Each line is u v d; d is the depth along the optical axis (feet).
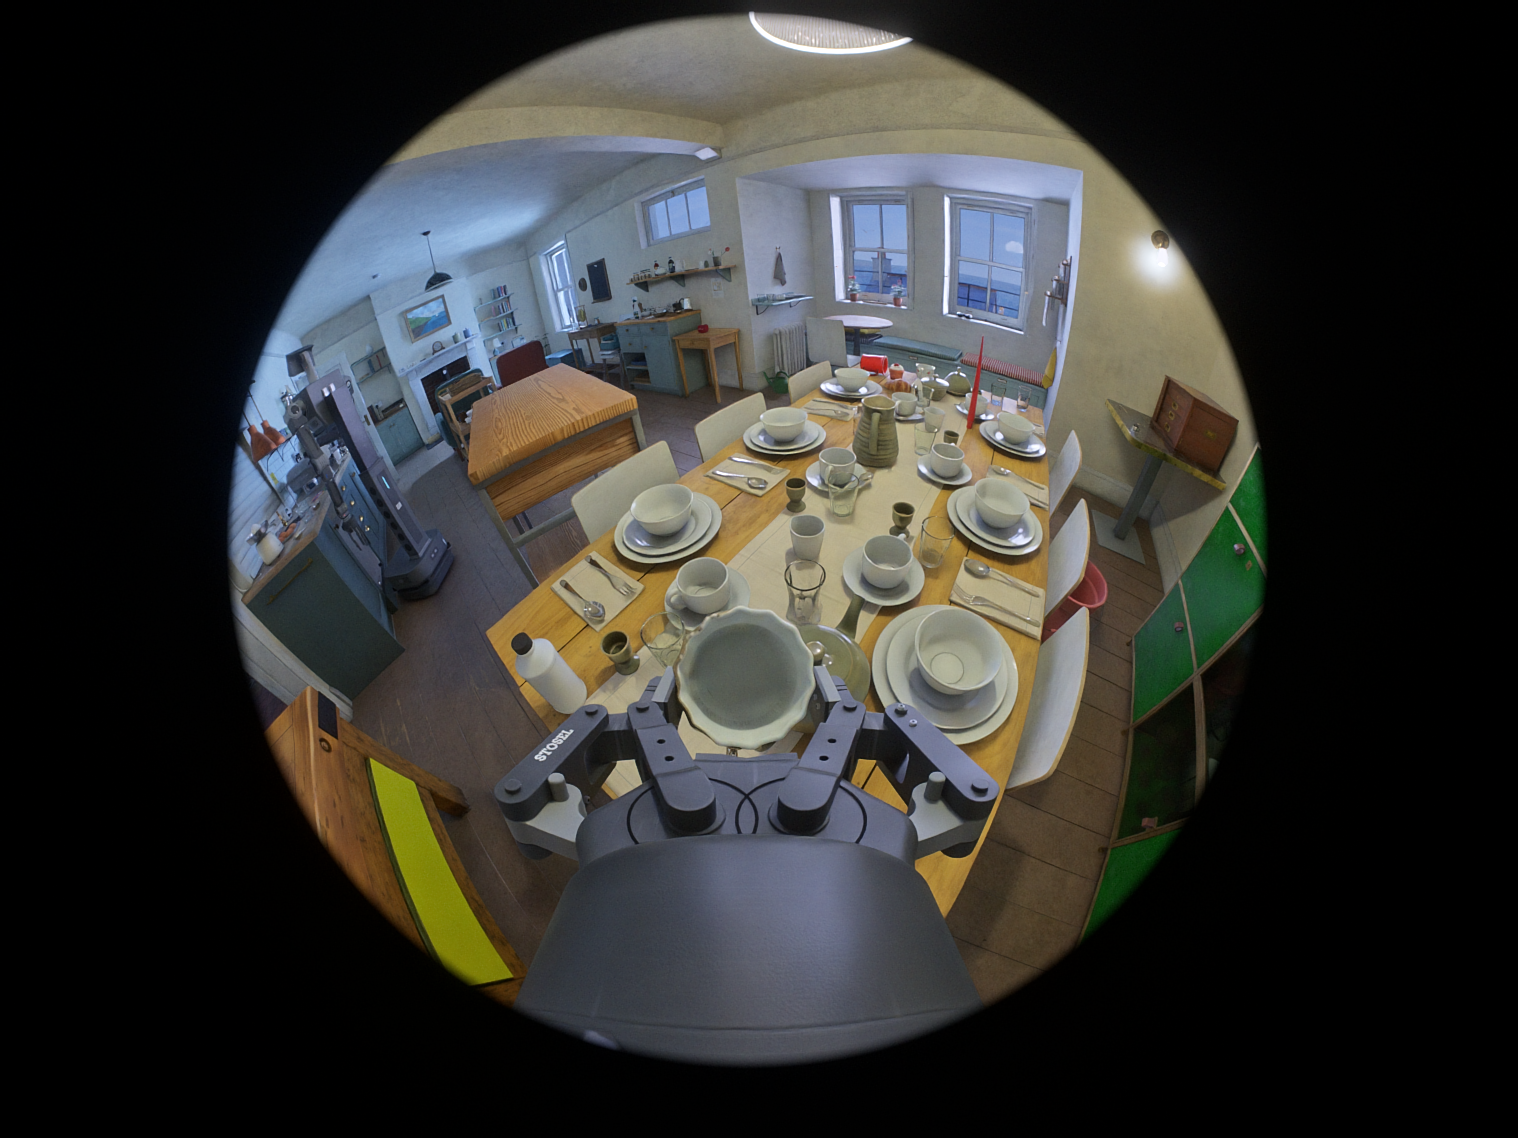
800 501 2.840
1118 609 4.165
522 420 3.232
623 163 8.027
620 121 4.549
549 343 19.455
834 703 0.437
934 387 4.204
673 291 11.490
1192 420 2.861
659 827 0.228
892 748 0.379
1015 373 8.308
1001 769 1.277
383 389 12.330
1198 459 3.025
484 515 8.181
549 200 9.578
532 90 2.629
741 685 0.682
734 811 0.251
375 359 11.276
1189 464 3.019
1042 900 1.783
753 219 8.597
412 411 13.489
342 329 9.000
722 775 0.299
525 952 1.824
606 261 12.401
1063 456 3.342
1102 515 5.822
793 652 0.545
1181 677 2.043
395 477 11.727
